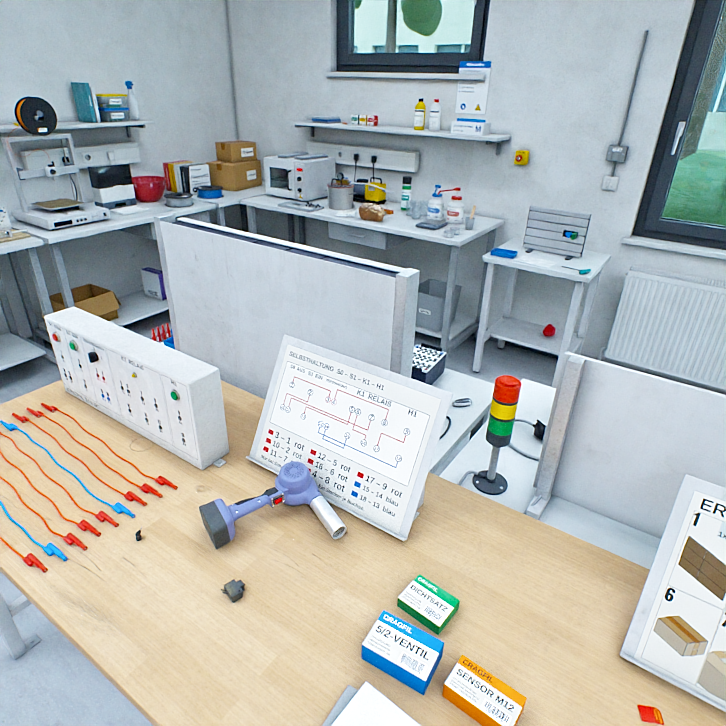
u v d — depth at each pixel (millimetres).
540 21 3003
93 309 3517
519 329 3537
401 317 1210
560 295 3542
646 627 869
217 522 1045
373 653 850
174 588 987
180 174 3960
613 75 2904
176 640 896
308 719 791
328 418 1209
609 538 1199
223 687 829
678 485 1103
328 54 3839
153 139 4004
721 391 3203
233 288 1517
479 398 1718
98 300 3547
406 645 856
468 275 3877
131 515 1137
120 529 1112
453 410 1651
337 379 1204
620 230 3181
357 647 893
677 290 3010
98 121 3442
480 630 926
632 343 3260
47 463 1293
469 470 1375
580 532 1213
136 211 3469
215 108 4376
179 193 3748
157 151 4059
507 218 3548
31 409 1480
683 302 3012
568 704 818
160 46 3838
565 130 3144
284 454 1263
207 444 1268
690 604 841
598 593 998
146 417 1342
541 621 944
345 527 1093
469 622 939
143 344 1324
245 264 1448
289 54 4026
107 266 3996
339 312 1316
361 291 1249
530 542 1106
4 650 1756
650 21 2724
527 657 884
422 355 1804
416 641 862
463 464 1419
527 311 3721
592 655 890
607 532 1215
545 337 3435
